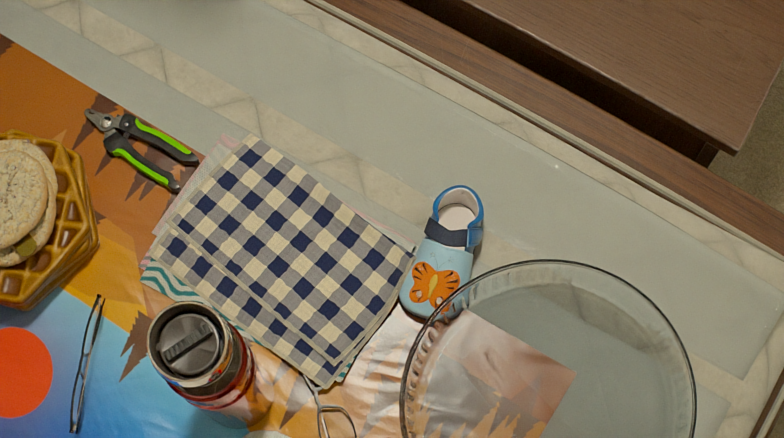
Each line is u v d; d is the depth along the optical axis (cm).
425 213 111.0
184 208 110.5
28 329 107.4
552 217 110.6
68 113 115.0
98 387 105.5
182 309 83.2
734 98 120.8
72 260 106.4
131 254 109.8
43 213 103.9
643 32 123.6
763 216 118.9
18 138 108.6
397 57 117.4
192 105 115.3
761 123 170.5
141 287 108.7
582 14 124.4
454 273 104.4
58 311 108.0
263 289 107.7
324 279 107.9
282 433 103.8
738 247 109.7
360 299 107.2
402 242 108.8
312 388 104.2
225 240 109.4
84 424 104.3
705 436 103.2
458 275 104.6
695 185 120.2
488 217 110.7
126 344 106.8
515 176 112.1
